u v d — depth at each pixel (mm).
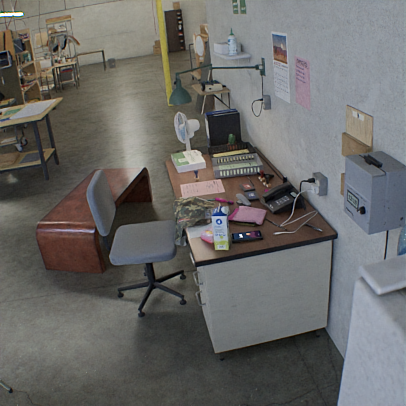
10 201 4959
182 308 2933
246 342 2410
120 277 3335
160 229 3003
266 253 2148
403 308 502
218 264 2142
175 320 2824
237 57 3182
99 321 2867
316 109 2205
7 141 6843
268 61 2827
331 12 1794
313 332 2586
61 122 8451
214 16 4213
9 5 16631
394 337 475
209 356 2497
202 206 2531
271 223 2360
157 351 2570
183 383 2318
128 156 5980
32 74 10813
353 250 2051
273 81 2809
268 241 2195
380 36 1461
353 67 1722
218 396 2211
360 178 1518
